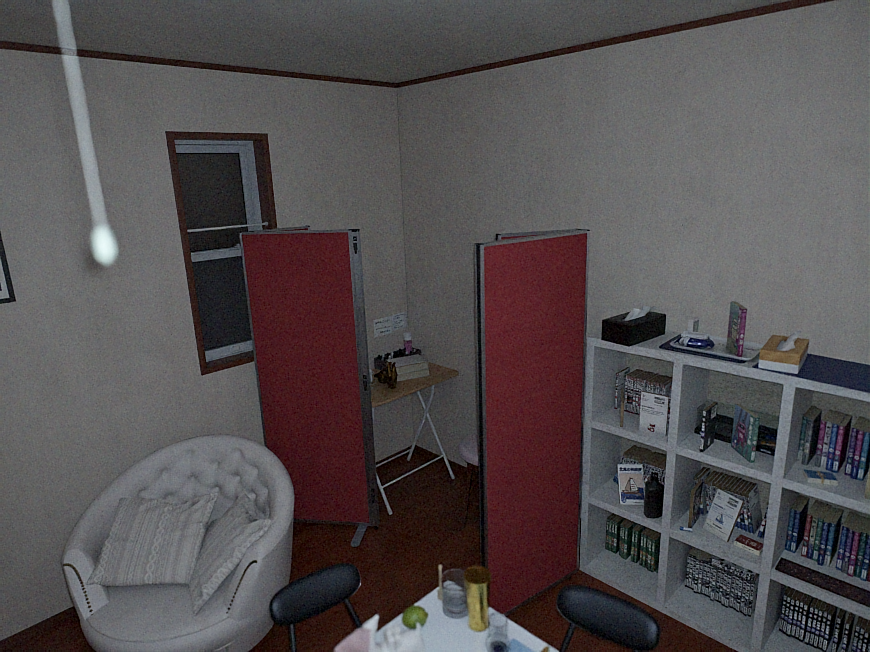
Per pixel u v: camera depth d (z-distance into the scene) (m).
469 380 3.458
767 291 2.194
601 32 2.307
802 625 2.224
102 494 2.327
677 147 2.323
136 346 2.583
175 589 2.138
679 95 2.277
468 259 3.263
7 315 2.228
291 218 3.035
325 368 2.910
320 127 3.073
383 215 3.472
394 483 3.575
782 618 2.280
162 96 2.498
